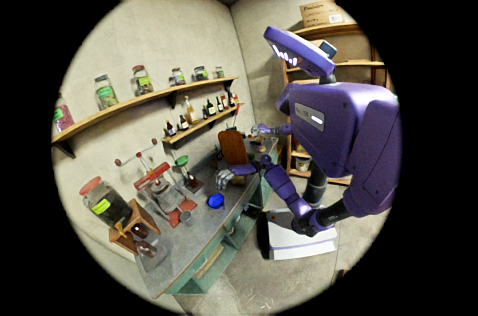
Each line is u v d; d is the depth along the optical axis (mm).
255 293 606
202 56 1068
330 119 279
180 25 802
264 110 1917
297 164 1698
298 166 1691
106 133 553
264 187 1247
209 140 1289
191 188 976
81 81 376
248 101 1885
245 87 1776
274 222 1002
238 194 812
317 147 390
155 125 819
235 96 1345
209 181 1024
